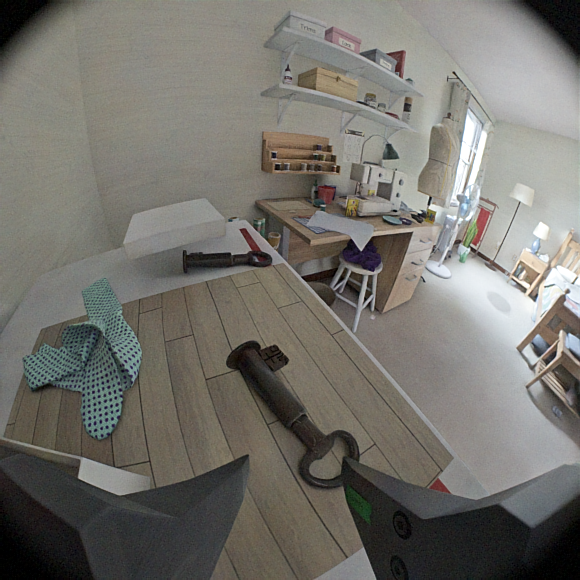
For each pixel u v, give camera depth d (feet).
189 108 2.394
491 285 7.003
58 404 0.419
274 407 0.516
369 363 0.708
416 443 0.465
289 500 0.364
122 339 0.636
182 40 1.583
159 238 0.835
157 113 2.205
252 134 3.150
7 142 0.546
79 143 1.622
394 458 0.439
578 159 3.105
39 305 0.757
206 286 0.993
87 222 2.052
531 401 2.777
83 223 1.931
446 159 4.021
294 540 0.281
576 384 2.208
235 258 1.115
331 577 0.207
